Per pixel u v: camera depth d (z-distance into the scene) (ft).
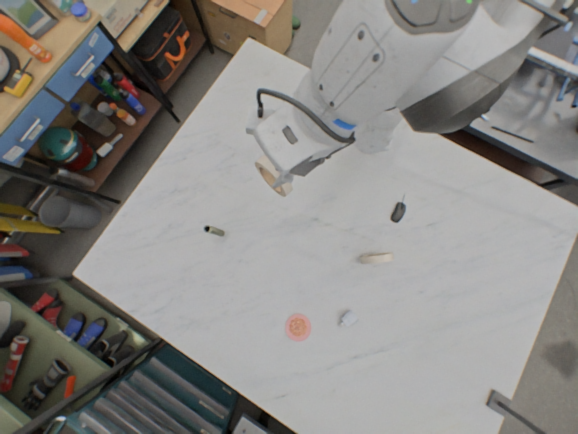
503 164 5.386
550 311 5.260
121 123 5.381
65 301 5.073
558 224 2.663
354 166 2.823
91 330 4.772
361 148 2.807
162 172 2.845
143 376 3.633
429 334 2.477
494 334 2.467
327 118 0.687
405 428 2.325
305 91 0.702
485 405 2.351
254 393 2.401
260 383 2.417
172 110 6.299
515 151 4.536
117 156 5.236
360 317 2.517
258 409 4.997
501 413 2.302
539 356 5.100
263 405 2.380
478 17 0.588
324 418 2.351
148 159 6.057
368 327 2.498
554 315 5.244
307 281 2.592
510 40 0.622
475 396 2.366
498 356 2.429
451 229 2.671
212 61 6.555
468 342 2.457
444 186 2.762
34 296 5.484
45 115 3.527
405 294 2.552
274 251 2.656
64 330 4.751
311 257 2.638
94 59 3.711
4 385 3.572
